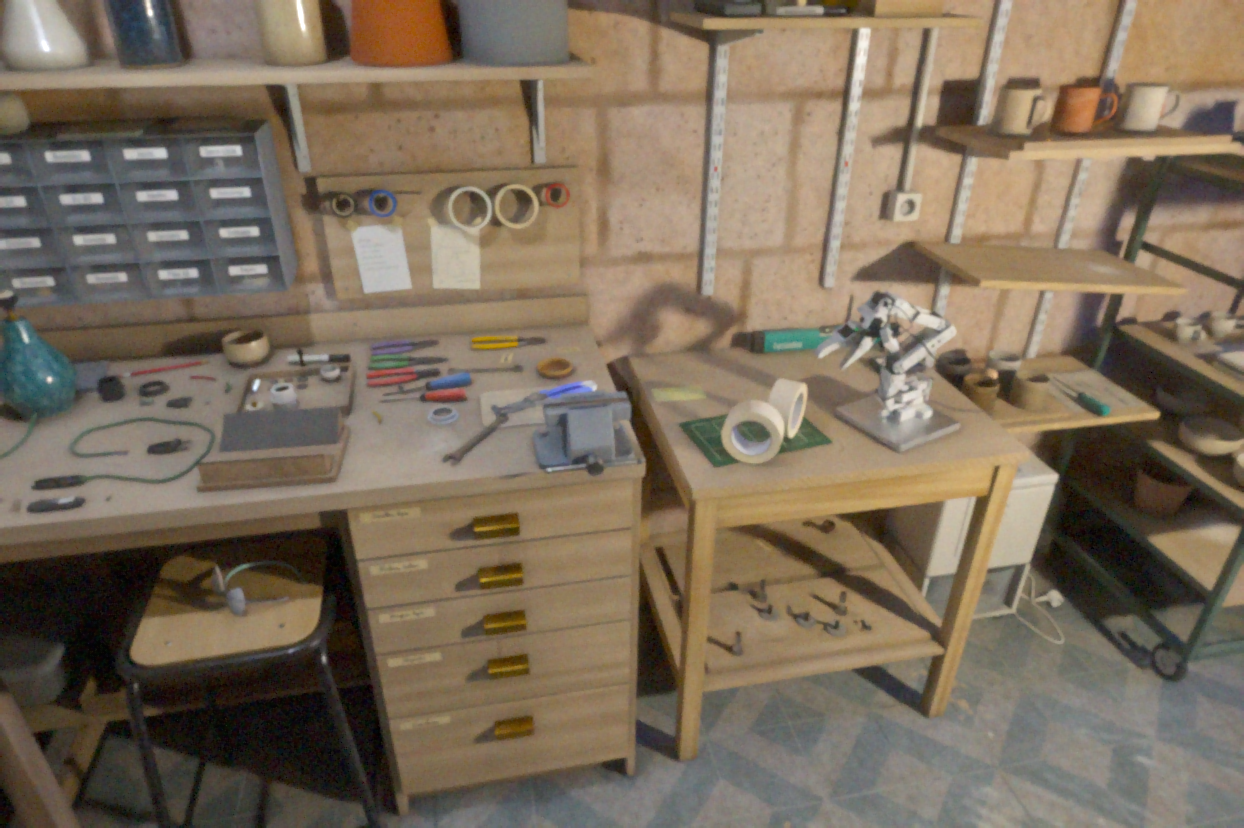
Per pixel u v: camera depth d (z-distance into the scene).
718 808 1.819
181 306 1.764
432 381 1.637
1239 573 2.047
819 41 1.759
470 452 1.439
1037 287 1.814
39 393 1.482
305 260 1.771
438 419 1.523
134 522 1.283
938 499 1.683
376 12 1.391
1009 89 1.729
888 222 2.005
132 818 1.787
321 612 1.456
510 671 1.587
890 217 1.970
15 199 1.461
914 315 1.595
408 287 1.815
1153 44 1.918
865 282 2.075
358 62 1.436
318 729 1.997
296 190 1.695
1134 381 2.425
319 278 1.796
